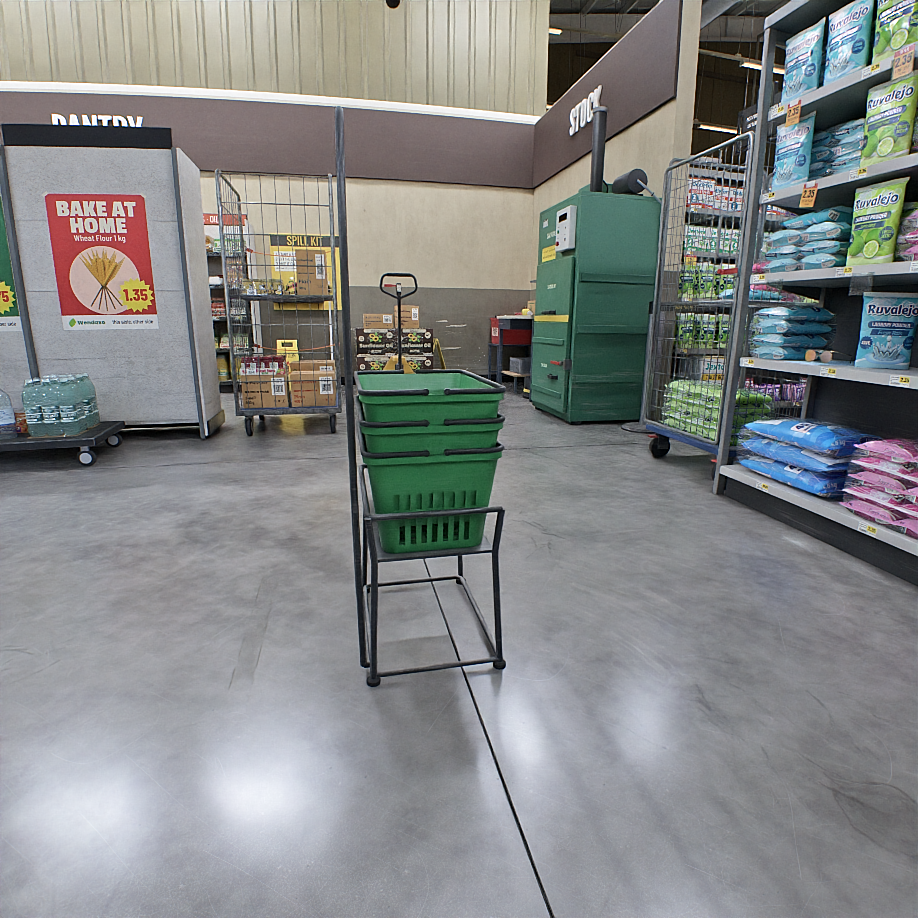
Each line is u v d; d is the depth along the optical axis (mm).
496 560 1188
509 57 6064
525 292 6792
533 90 6205
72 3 4971
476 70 6032
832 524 1930
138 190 3140
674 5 3546
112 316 3286
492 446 1125
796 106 1945
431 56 5864
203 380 3516
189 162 3316
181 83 5392
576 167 5300
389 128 5914
